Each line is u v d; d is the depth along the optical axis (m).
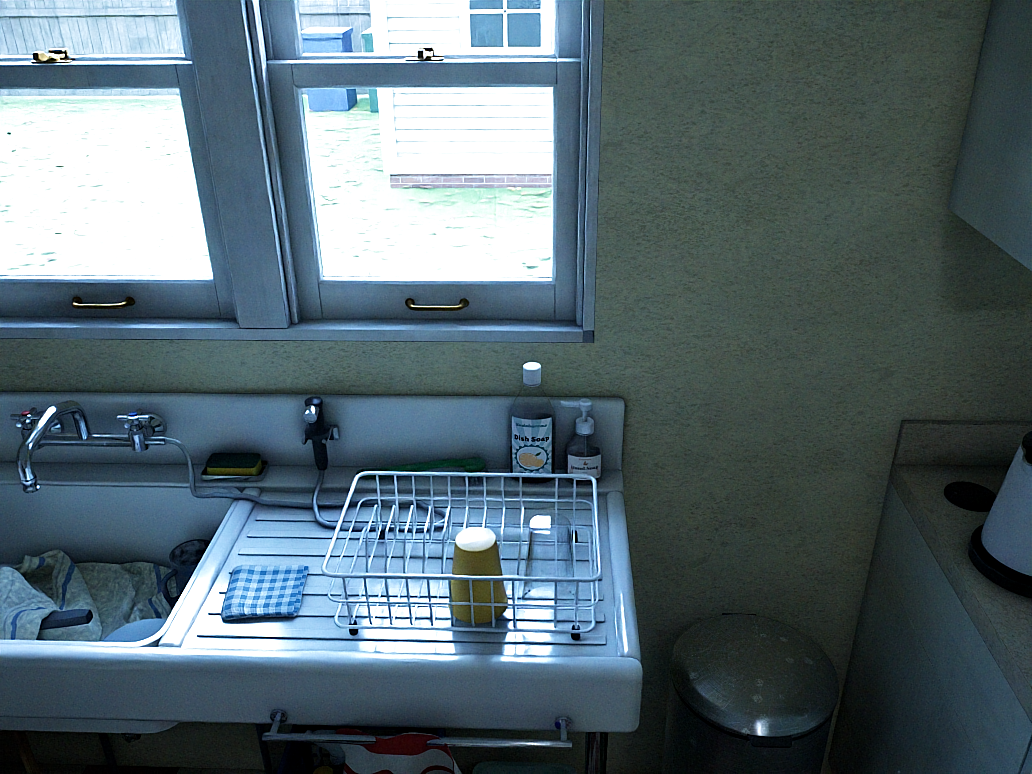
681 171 1.467
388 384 1.675
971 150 1.389
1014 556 1.360
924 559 1.551
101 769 2.192
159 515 1.705
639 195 1.489
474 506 1.622
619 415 1.651
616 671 1.255
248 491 1.661
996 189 1.309
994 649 1.302
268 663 1.276
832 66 1.382
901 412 1.657
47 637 1.517
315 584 1.441
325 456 1.667
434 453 1.706
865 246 1.513
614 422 1.658
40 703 1.324
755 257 1.530
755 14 1.353
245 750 2.158
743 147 1.445
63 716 1.337
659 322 1.594
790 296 1.560
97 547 1.742
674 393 1.658
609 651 1.302
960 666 1.410
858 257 1.523
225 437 1.709
